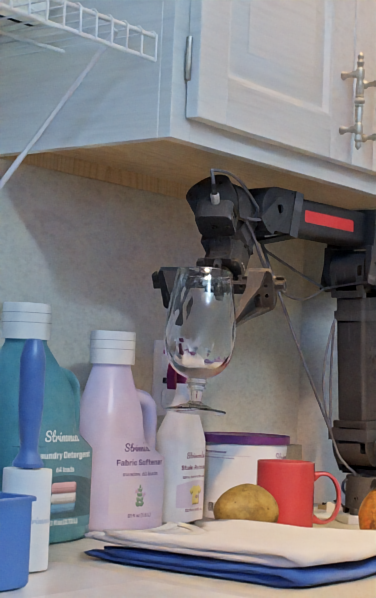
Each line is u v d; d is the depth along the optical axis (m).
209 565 1.328
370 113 1.817
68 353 1.794
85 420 1.686
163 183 1.952
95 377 1.702
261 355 2.175
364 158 1.803
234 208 1.605
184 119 1.506
